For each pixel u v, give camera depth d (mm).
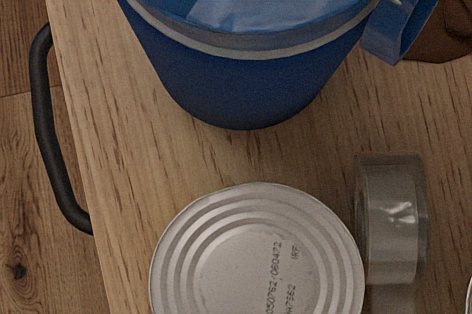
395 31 259
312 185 504
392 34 260
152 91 506
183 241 402
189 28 253
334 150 505
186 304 401
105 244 503
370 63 507
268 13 242
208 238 402
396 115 506
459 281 503
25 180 1304
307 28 245
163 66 349
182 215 403
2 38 1311
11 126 1306
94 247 1300
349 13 252
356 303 402
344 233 403
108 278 502
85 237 1301
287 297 401
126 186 504
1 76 1309
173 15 251
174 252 403
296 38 256
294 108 445
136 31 315
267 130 505
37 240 1300
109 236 503
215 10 244
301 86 351
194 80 333
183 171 505
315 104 506
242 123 460
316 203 404
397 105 506
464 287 503
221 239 402
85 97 506
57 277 1299
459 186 505
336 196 504
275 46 263
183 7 247
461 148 505
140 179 504
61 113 1307
